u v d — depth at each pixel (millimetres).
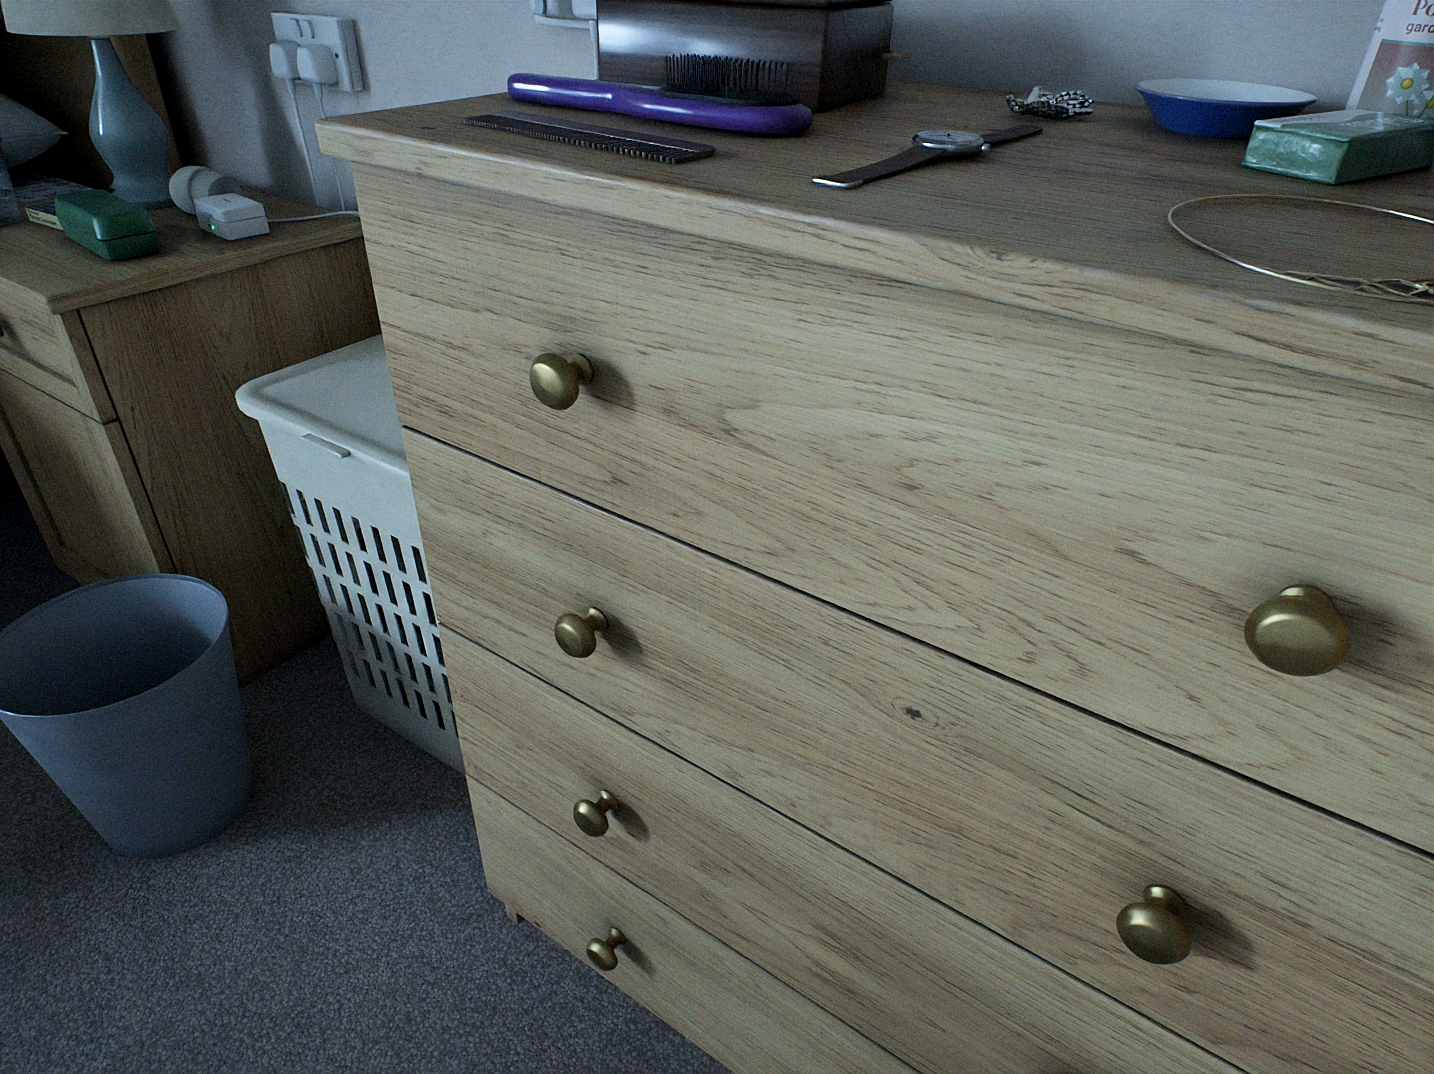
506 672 761
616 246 487
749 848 668
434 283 589
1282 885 425
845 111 638
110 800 1027
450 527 711
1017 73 753
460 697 831
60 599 1093
